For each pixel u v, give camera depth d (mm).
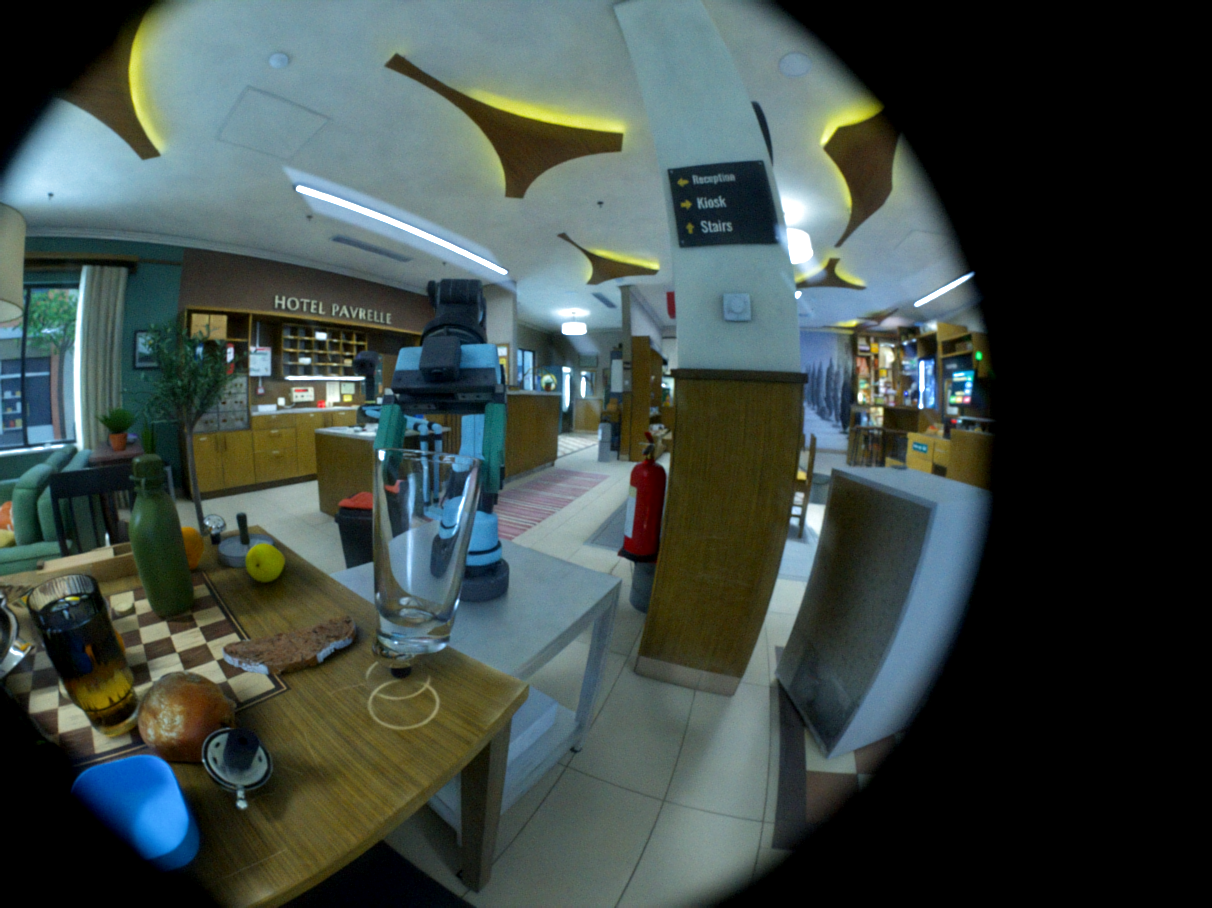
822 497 2737
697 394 982
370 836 163
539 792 691
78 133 956
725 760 648
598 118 1727
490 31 1103
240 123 1557
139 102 1018
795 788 440
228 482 3401
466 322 339
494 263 4764
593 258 4127
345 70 1320
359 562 1811
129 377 2771
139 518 355
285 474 3957
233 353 3392
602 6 851
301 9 831
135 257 2434
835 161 1226
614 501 3487
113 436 1412
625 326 5451
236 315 3465
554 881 412
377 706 307
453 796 590
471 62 1335
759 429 867
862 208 1528
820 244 2517
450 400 335
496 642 566
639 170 2249
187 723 192
